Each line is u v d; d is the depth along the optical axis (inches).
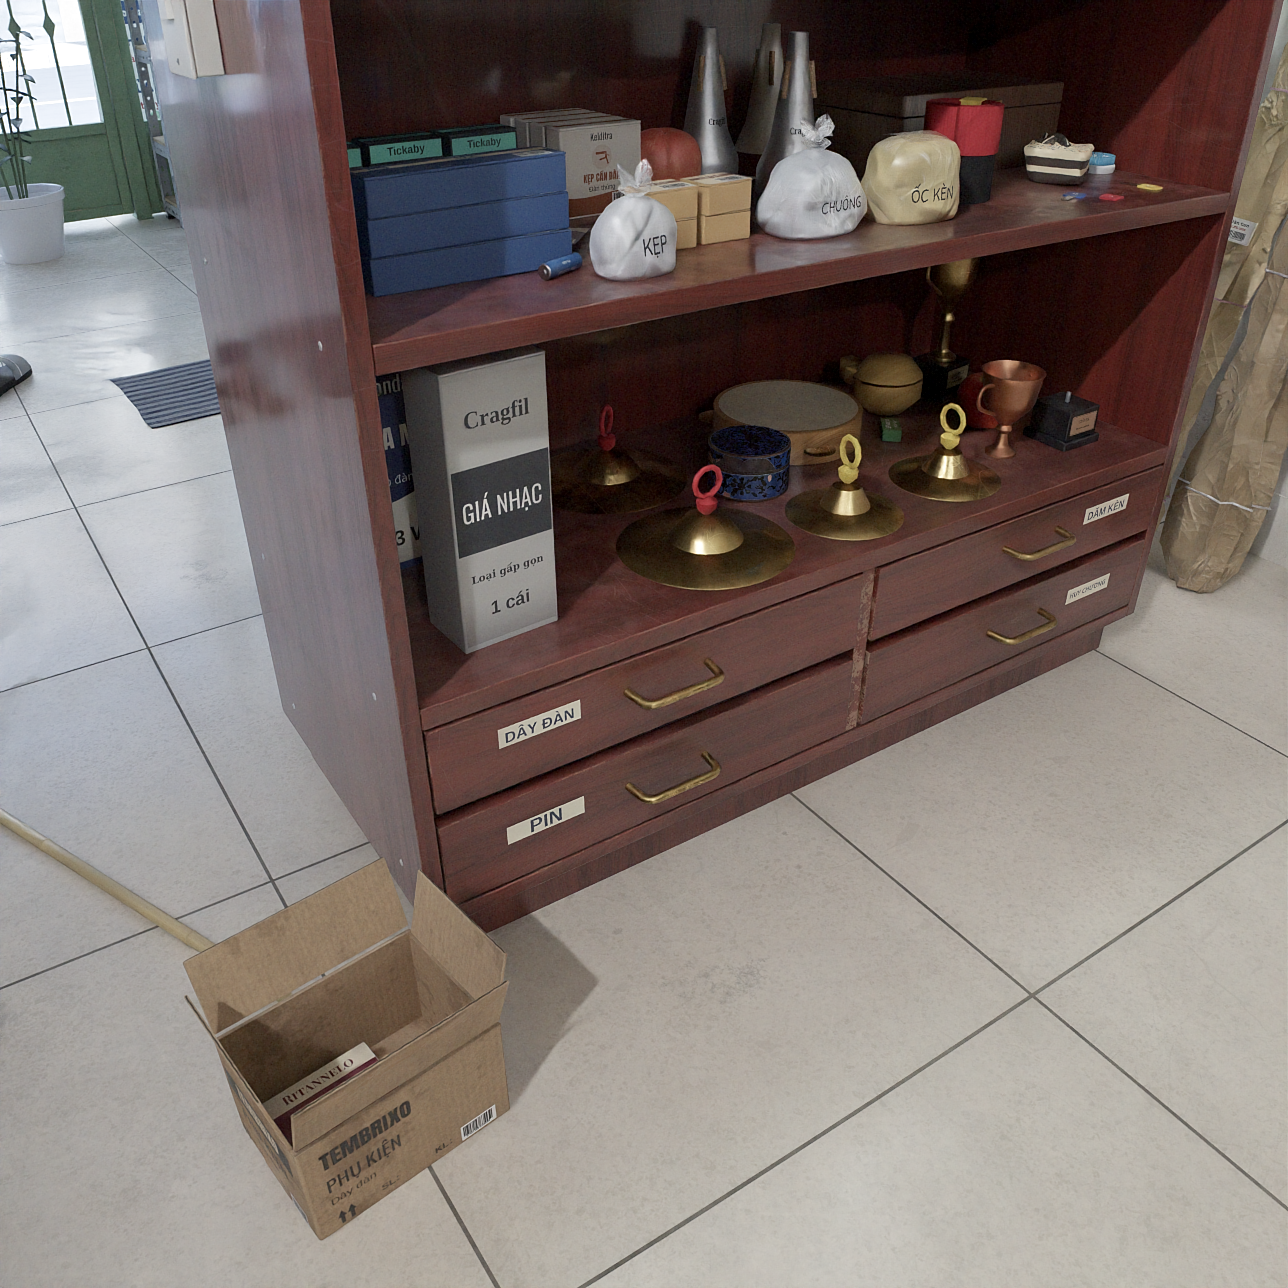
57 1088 41.89
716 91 50.09
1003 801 55.75
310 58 28.15
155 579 75.12
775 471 53.10
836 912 49.59
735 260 40.65
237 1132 40.44
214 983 37.76
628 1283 35.85
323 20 27.90
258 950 38.65
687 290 37.84
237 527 81.52
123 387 106.56
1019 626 58.98
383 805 45.25
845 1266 36.25
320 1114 33.40
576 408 58.81
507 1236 37.20
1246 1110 40.83
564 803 45.80
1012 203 49.40
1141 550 62.61
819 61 57.30
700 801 50.72
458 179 36.54
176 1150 39.79
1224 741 59.67
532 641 43.39
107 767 58.27
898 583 51.50
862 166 53.93
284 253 34.50
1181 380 57.65
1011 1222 37.42
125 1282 35.69
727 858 52.52
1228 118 51.37
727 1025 44.51
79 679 65.13
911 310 69.13
